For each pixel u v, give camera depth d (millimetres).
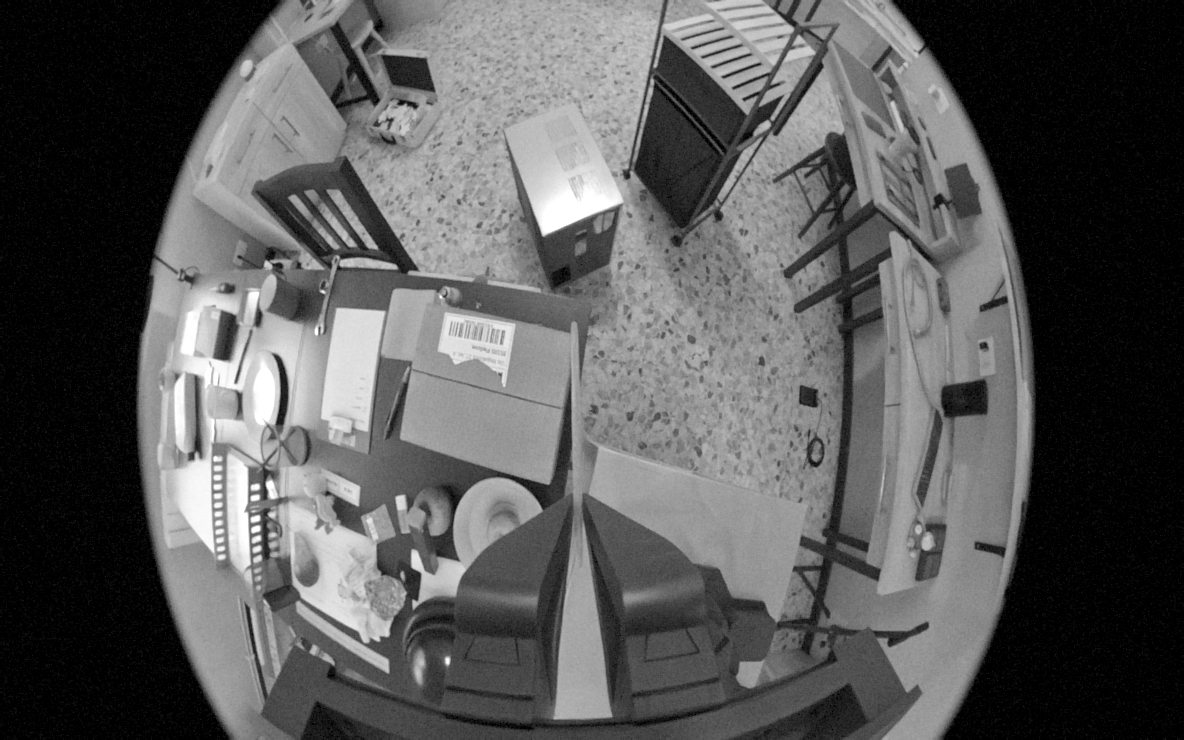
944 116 500
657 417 1379
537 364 489
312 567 512
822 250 1123
